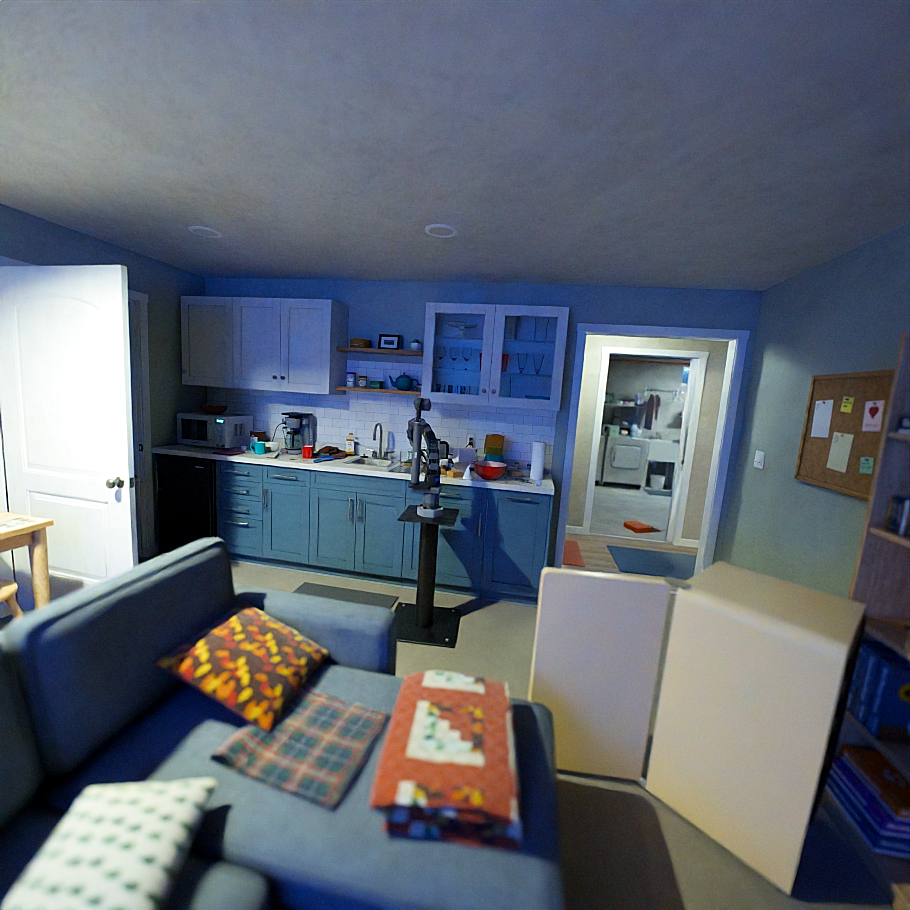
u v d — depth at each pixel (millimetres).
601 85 1165
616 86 1165
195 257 3152
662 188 1702
